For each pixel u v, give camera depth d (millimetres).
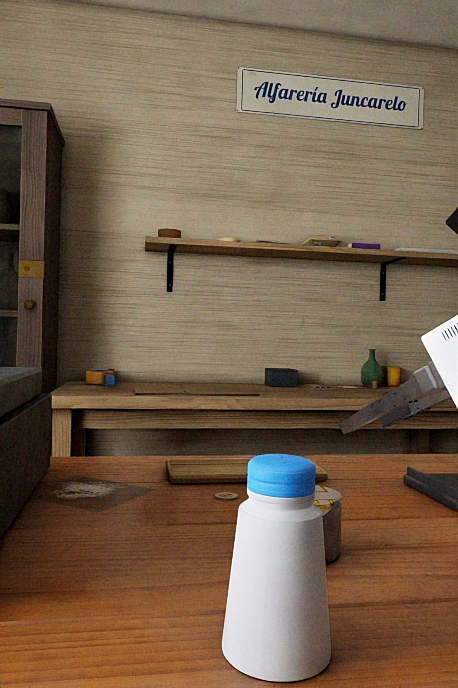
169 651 308
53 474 692
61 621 340
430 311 2631
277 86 2489
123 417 1890
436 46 2614
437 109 2621
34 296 1969
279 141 2498
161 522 523
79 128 2355
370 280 2579
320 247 2307
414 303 2617
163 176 2416
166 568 419
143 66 2395
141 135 2398
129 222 2396
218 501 596
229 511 562
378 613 358
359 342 2575
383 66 2573
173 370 2437
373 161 2573
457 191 2644
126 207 2392
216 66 2446
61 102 2342
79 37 2350
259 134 2483
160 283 2421
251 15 2405
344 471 751
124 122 2385
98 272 2378
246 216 2479
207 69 2440
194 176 2438
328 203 2540
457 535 510
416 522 544
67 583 389
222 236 2463
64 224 2351
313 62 2518
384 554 459
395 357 2606
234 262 2473
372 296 2582
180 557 441
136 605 360
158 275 2419
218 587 389
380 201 2581
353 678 288
